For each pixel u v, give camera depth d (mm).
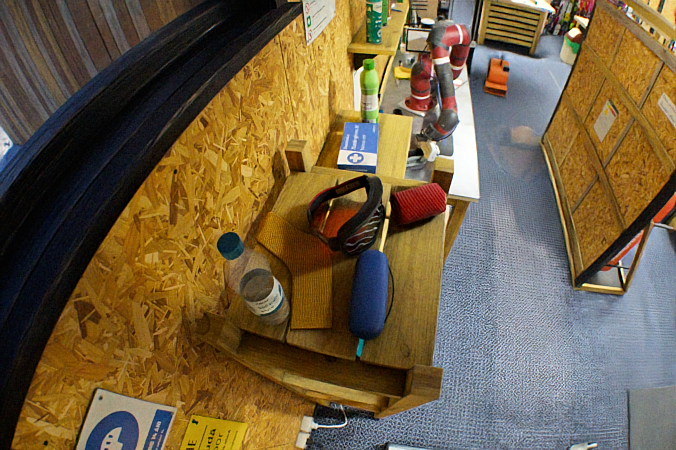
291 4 562
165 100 343
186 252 440
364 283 499
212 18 479
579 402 1586
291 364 476
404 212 571
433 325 486
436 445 1569
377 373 462
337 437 1637
